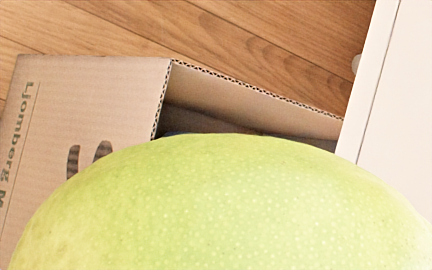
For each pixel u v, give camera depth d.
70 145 0.868
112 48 1.053
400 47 0.439
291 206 0.134
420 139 0.414
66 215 0.136
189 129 1.123
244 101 0.943
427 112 0.417
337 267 0.132
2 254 0.902
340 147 0.447
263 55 1.197
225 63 1.159
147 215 0.132
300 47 1.238
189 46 1.122
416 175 0.410
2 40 0.966
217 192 0.134
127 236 0.130
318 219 0.134
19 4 0.977
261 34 1.194
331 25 1.272
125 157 0.145
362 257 0.135
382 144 0.428
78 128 0.865
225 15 1.155
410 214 0.146
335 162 0.147
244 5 1.173
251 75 1.186
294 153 0.146
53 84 0.913
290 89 1.230
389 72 0.438
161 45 1.096
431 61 0.424
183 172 0.136
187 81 0.892
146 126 0.794
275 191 0.135
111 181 0.137
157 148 0.145
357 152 0.439
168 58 0.799
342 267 0.132
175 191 0.134
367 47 0.456
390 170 0.420
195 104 1.056
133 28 1.070
